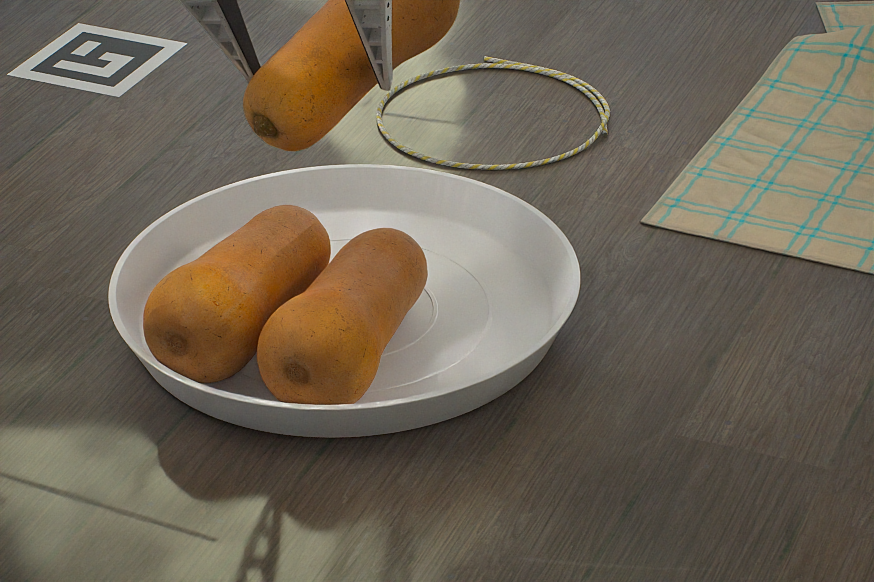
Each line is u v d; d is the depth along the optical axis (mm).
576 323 1153
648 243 1220
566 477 1040
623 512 1016
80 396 1106
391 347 1129
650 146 1315
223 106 1372
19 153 1326
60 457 1062
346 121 1351
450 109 1362
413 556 992
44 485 1044
